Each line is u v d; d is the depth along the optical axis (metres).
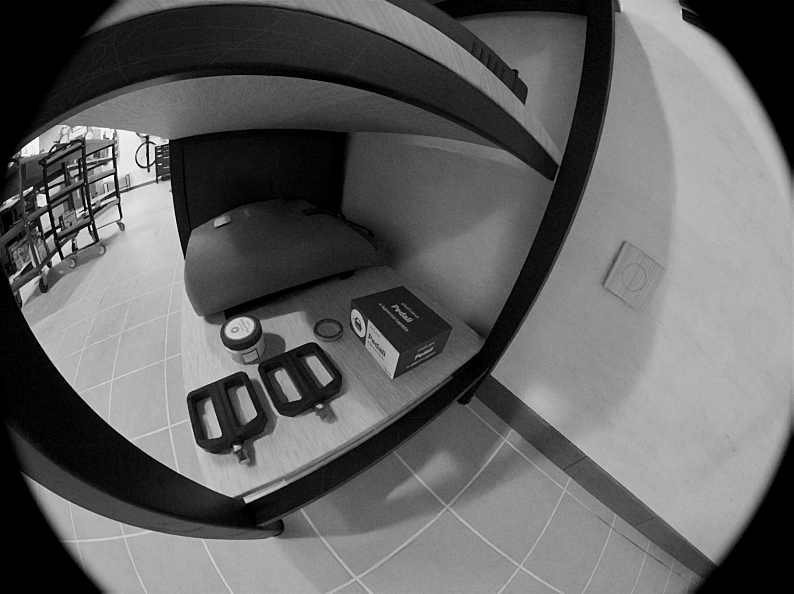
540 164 0.190
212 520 0.083
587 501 0.289
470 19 0.224
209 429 0.201
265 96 0.137
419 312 0.378
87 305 0.369
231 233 0.317
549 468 0.375
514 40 0.203
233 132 0.385
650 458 0.204
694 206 0.119
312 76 0.052
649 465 0.202
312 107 0.209
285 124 0.380
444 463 0.386
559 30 0.137
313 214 0.400
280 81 0.102
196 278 0.273
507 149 0.146
